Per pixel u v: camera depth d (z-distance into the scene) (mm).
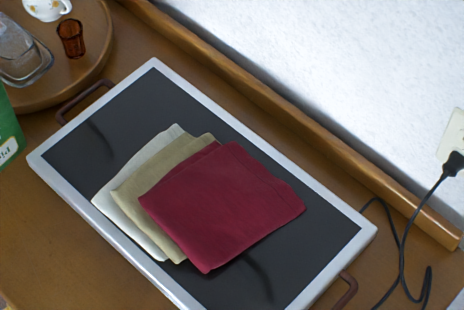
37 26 1228
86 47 1200
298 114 1100
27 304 983
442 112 898
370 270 1010
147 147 1052
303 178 1045
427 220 1013
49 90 1151
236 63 1201
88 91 1142
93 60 1184
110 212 999
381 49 908
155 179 1019
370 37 909
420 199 1022
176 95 1125
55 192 1080
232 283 957
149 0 1278
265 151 1070
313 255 978
